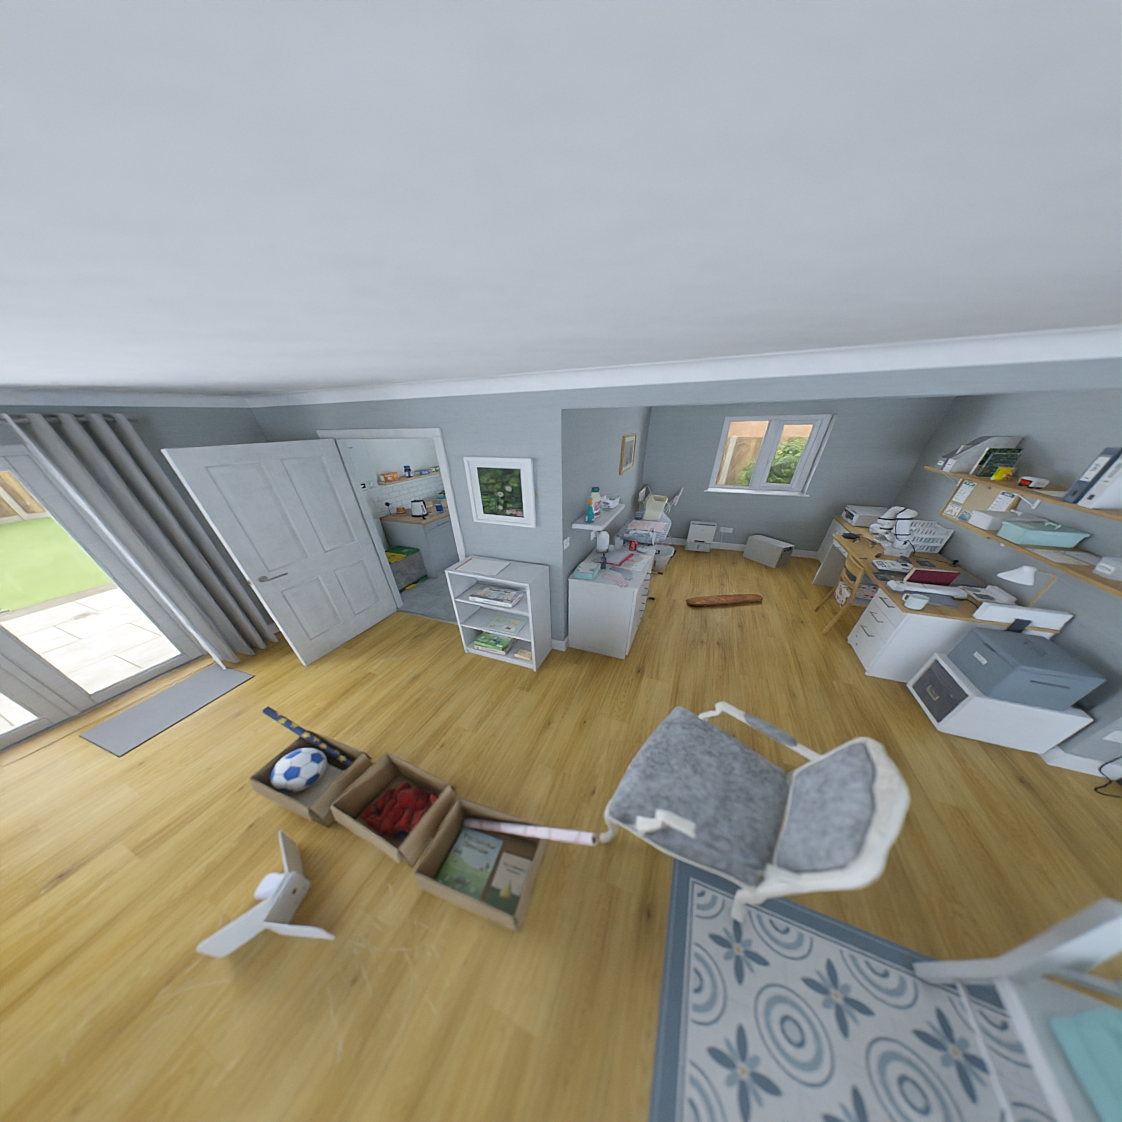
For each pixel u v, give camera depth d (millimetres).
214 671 2593
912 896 1302
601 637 2570
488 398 1843
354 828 1425
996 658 1741
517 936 1229
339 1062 996
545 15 181
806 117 249
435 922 1269
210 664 2679
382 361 1205
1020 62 213
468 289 560
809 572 3924
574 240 414
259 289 536
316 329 773
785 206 357
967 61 212
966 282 591
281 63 202
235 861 1463
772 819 1202
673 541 4867
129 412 2049
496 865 1423
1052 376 1101
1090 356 1050
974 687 1819
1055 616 1816
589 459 2323
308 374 1472
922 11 184
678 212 362
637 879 1371
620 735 1990
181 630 2627
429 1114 918
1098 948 753
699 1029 1033
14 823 1628
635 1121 902
